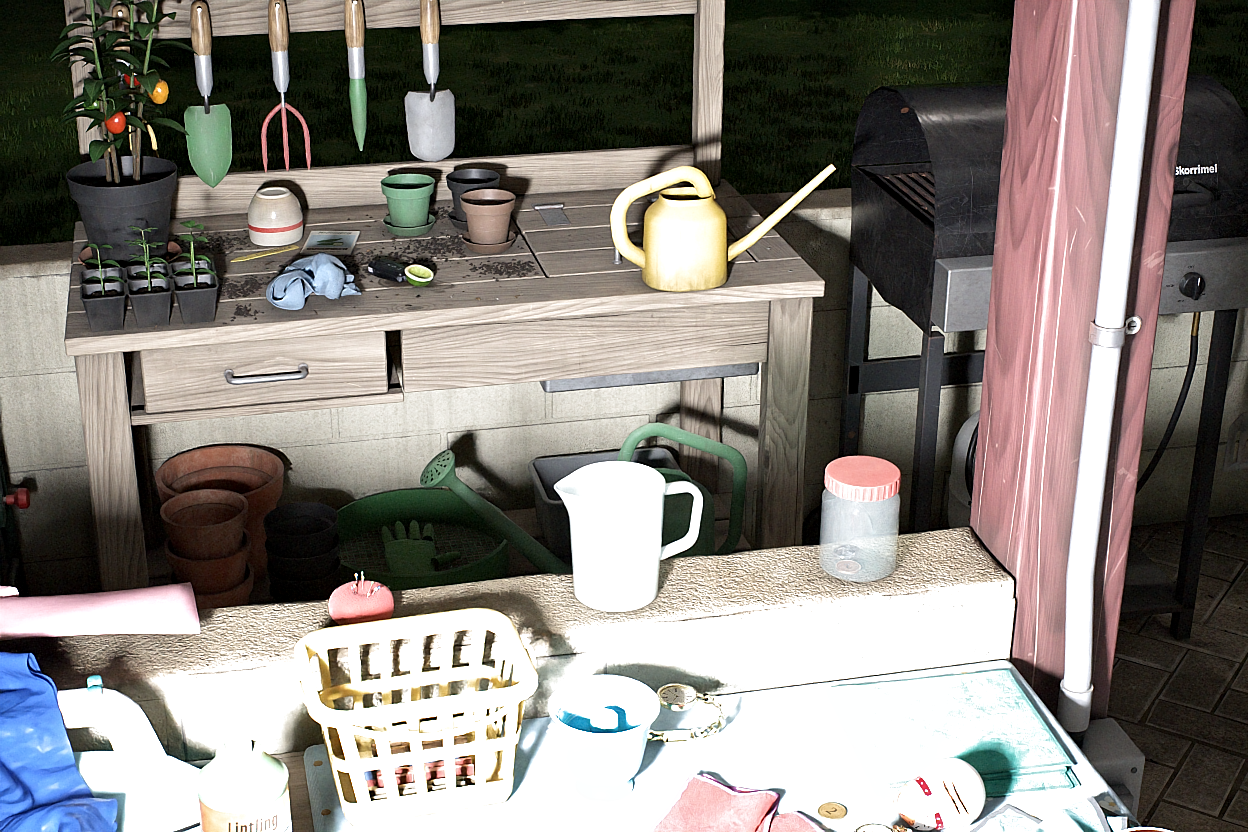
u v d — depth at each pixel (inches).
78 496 134.83
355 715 59.53
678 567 72.47
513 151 257.33
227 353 111.01
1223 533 156.65
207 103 122.74
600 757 62.49
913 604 71.31
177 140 262.65
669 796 64.27
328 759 66.12
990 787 64.55
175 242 122.83
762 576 71.87
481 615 65.56
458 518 139.06
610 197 132.07
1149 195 66.99
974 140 122.72
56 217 231.50
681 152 133.87
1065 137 65.33
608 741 61.99
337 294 111.61
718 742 67.26
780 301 117.54
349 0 122.42
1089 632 72.20
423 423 138.81
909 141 136.47
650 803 63.90
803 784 64.94
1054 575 72.61
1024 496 70.95
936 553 73.76
